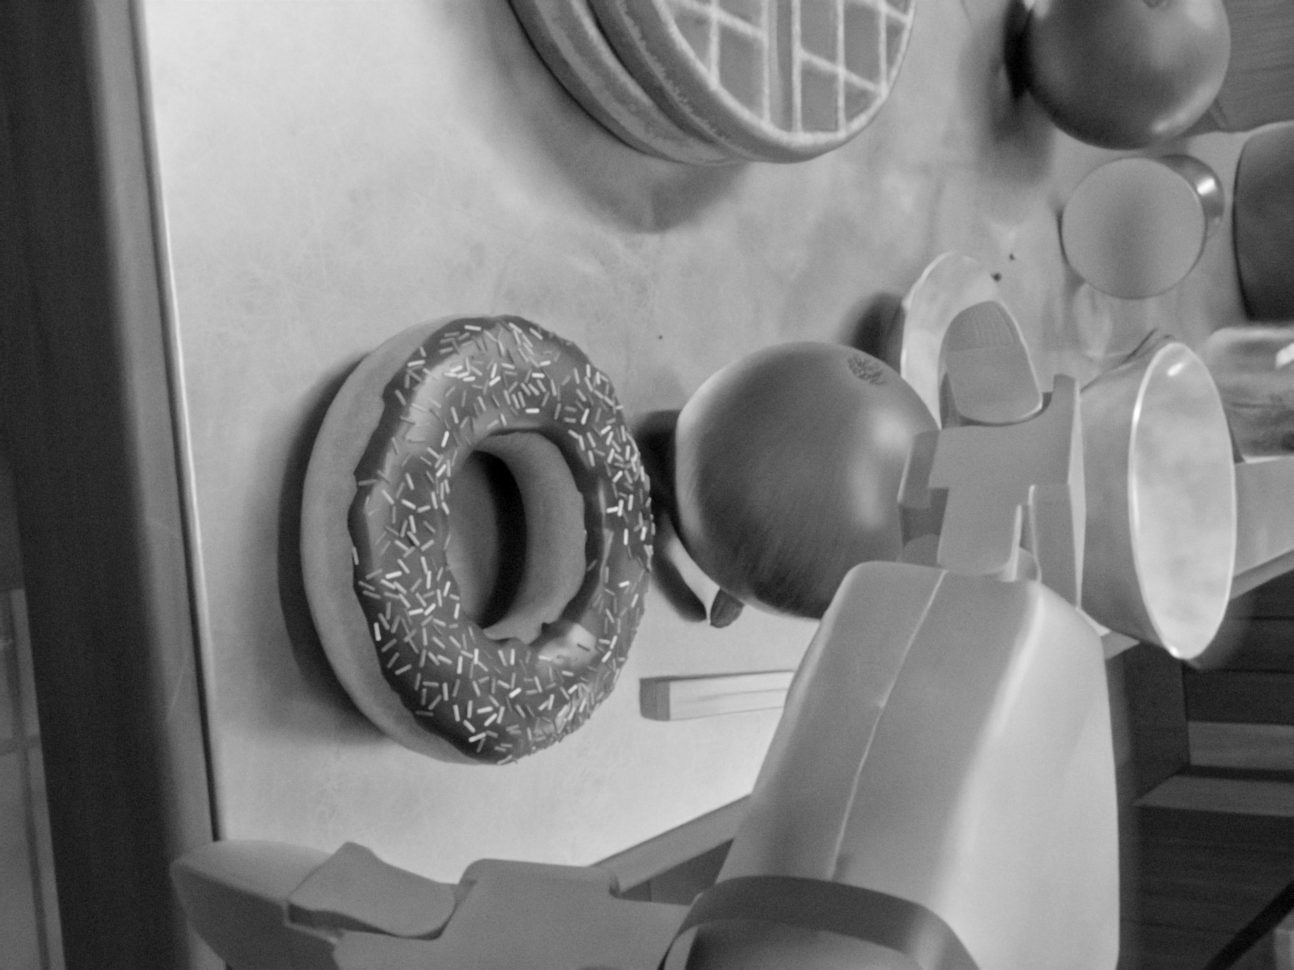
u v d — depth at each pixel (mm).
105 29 353
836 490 451
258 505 380
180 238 365
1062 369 740
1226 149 929
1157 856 2667
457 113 437
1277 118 830
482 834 434
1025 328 711
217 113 375
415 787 416
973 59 680
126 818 368
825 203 583
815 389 460
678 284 512
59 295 364
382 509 372
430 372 384
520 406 406
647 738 491
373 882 260
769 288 553
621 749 481
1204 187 774
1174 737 3230
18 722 1384
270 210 386
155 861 364
